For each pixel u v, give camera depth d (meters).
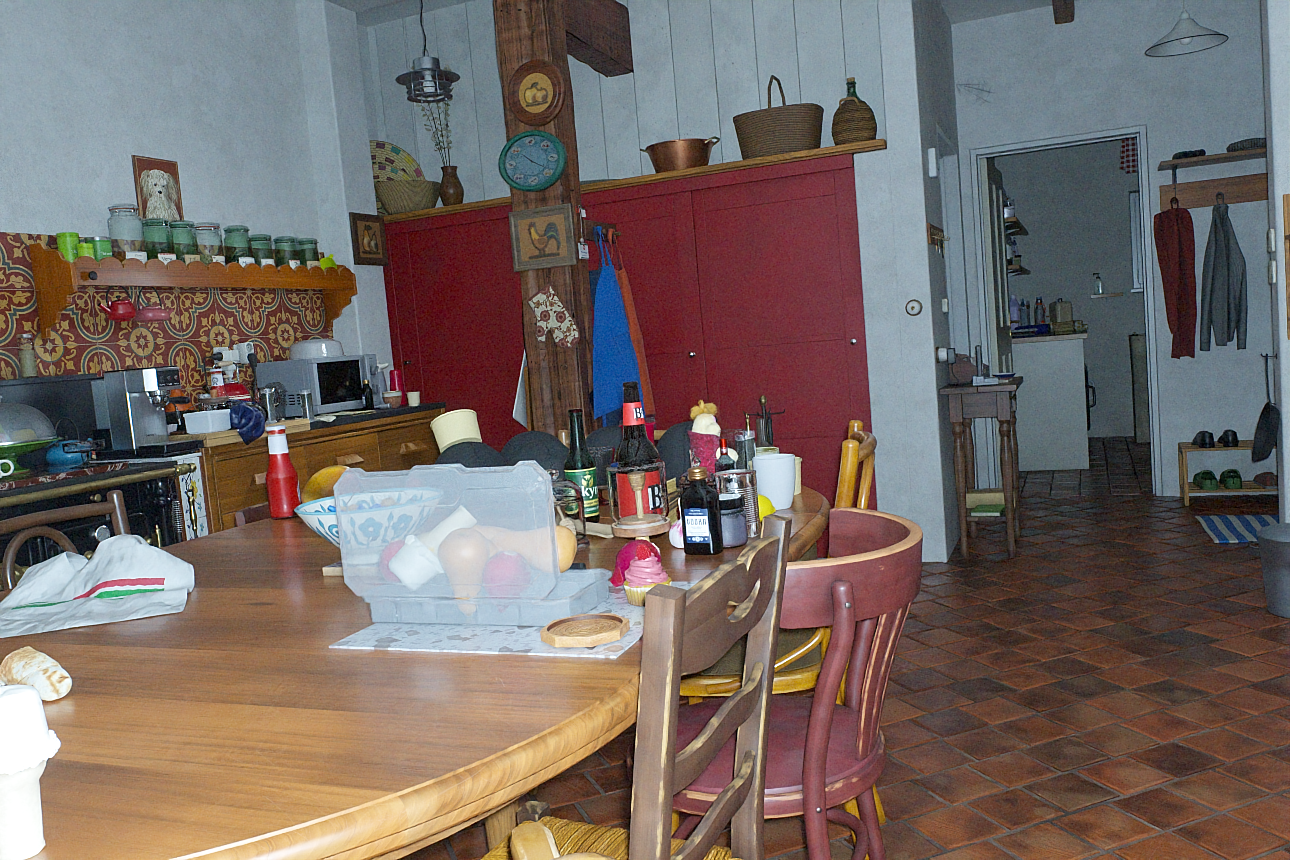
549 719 0.988
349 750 0.952
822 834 1.454
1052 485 6.408
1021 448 7.043
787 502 2.019
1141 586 3.992
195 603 1.633
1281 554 3.426
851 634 1.384
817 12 4.980
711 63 5.213
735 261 4.933
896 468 4.718
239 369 4.499
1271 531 3.482
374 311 5.128
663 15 5.281
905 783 2.483
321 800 0.847
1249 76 5.361
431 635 1.315
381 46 5.955
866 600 1.423
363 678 1.167
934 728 2.799
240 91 4.589
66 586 1.764
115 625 1.529
